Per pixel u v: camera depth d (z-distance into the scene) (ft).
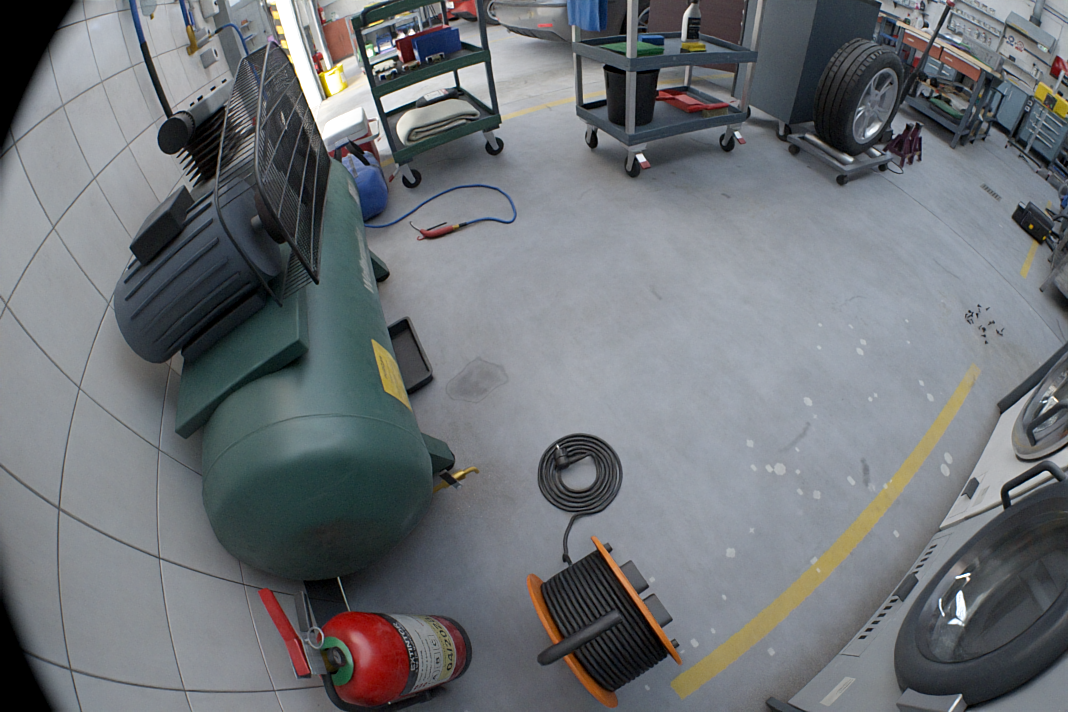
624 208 4.933
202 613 0.941
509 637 2.368
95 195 0.624
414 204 5.122
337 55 15.634
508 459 3.108
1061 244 4.891
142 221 1.181
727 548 2.753
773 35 4.947
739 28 6.465
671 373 3.576
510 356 3.650
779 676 2.211
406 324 3.765
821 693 1.863
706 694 2.170
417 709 1.983
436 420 3.273
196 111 1.041
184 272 1.024
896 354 3.758
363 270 2.506
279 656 1.312
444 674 1.840
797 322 3.943
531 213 4.874
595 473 3.067
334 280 2.054
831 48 4.834
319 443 1.359
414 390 3.395
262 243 1.419
